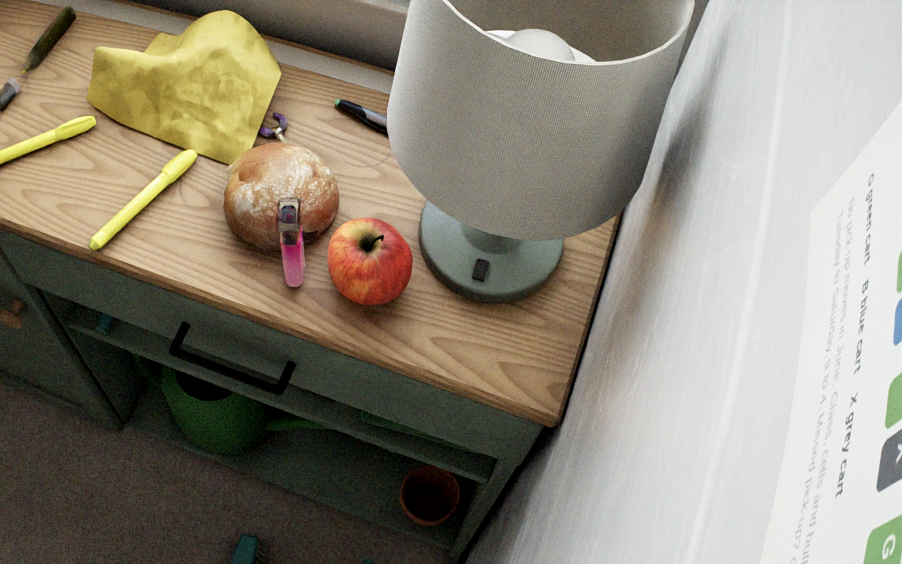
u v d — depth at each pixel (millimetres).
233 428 1321
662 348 433
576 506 527
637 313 556
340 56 916
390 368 795
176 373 1390
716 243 383
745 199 350
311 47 925
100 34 926
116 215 818
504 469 974
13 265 927
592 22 671
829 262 218
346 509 1401
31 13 940
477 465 1048
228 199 798
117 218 815
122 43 920
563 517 563
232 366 1089
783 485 204
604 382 600
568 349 791
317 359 839
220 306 812
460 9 677
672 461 332
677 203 534
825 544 166
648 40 624
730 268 341
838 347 196
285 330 806
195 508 1472
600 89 507
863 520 152
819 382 202
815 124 272
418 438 1060
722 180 411
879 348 171
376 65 946
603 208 624
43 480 1480
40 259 879
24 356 1287
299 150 805
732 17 517
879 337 172
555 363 786
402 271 758
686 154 557
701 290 385
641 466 386
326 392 908
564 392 775
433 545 1459
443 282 810
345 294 776
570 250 831
